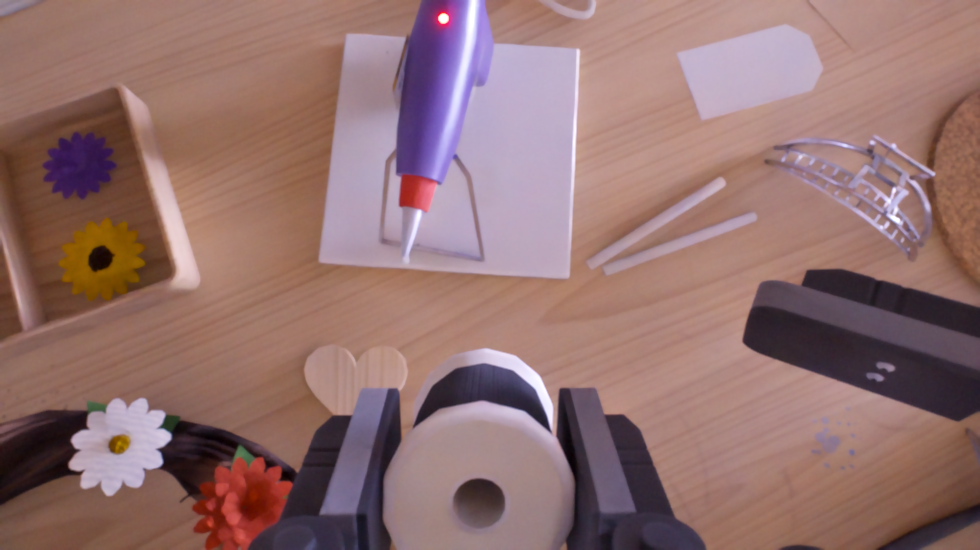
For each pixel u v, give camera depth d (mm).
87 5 422
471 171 396
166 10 422
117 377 376
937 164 401
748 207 402
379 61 409
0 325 377
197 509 311
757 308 110
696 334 386
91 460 318
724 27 426
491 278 391
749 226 400
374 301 387
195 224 395
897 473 372
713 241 398
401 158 288
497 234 389
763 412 378
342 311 386
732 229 394
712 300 390
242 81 413
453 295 389
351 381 372
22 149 398
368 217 390
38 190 393
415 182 288
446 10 284
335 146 398
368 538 91
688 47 423
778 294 108
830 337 105
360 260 384
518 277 391
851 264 396
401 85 303
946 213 395
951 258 398
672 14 427
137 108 388
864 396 380
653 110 414
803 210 402
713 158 408
